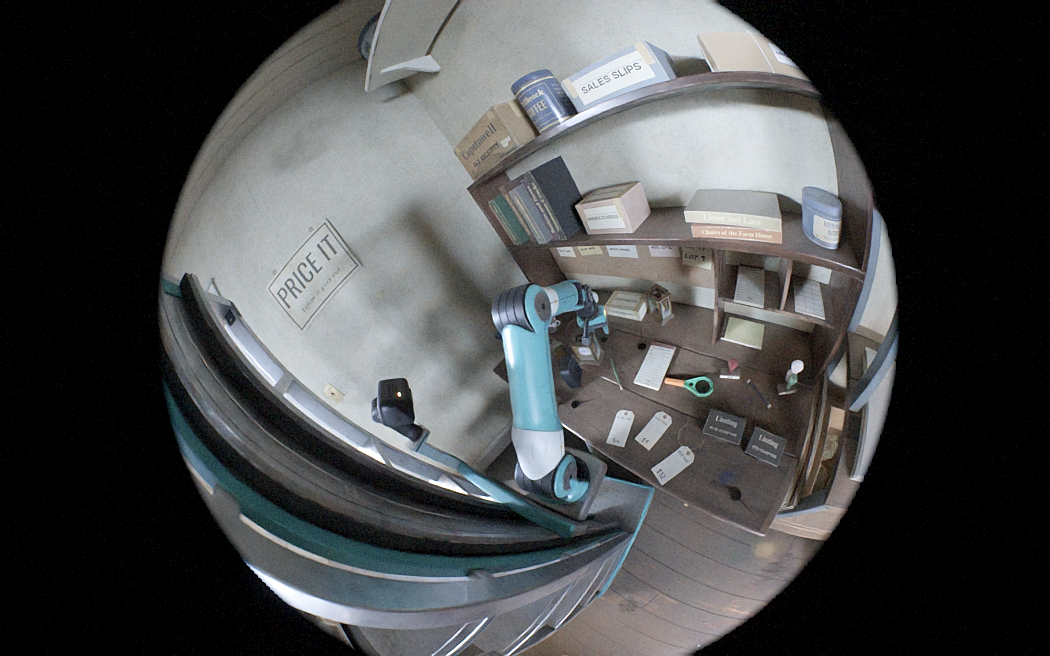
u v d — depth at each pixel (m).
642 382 0.626
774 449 0.250
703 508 0.291
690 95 0.236
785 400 0.306
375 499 0.183
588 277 1.073
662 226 0.471
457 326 1.180
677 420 0.492
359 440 0.404
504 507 0.401
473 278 1.178
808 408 0.233
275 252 0.544
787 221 0.233
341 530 0.084
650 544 0.642
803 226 0.185
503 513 0.395
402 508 0.208
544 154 0.675
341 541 0.073
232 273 0.381
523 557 0.217
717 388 0.475
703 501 0.303
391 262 0.914
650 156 0.449
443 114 0.745
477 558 0.169
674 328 0.697
